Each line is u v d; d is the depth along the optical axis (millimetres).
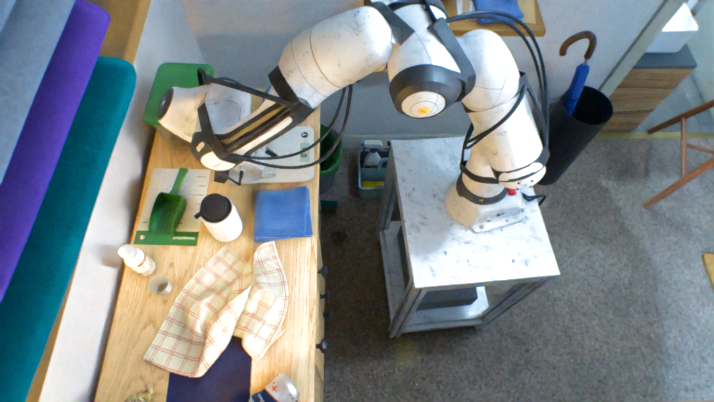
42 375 355
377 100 1916
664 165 2218
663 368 1772
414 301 1292
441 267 1168
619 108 2146
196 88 851
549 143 1906
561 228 2041
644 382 1745
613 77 1798
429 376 1731
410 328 1676
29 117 367
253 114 758
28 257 374
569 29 1595
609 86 1845
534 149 874
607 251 1996
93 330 928
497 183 1044
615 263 1970
